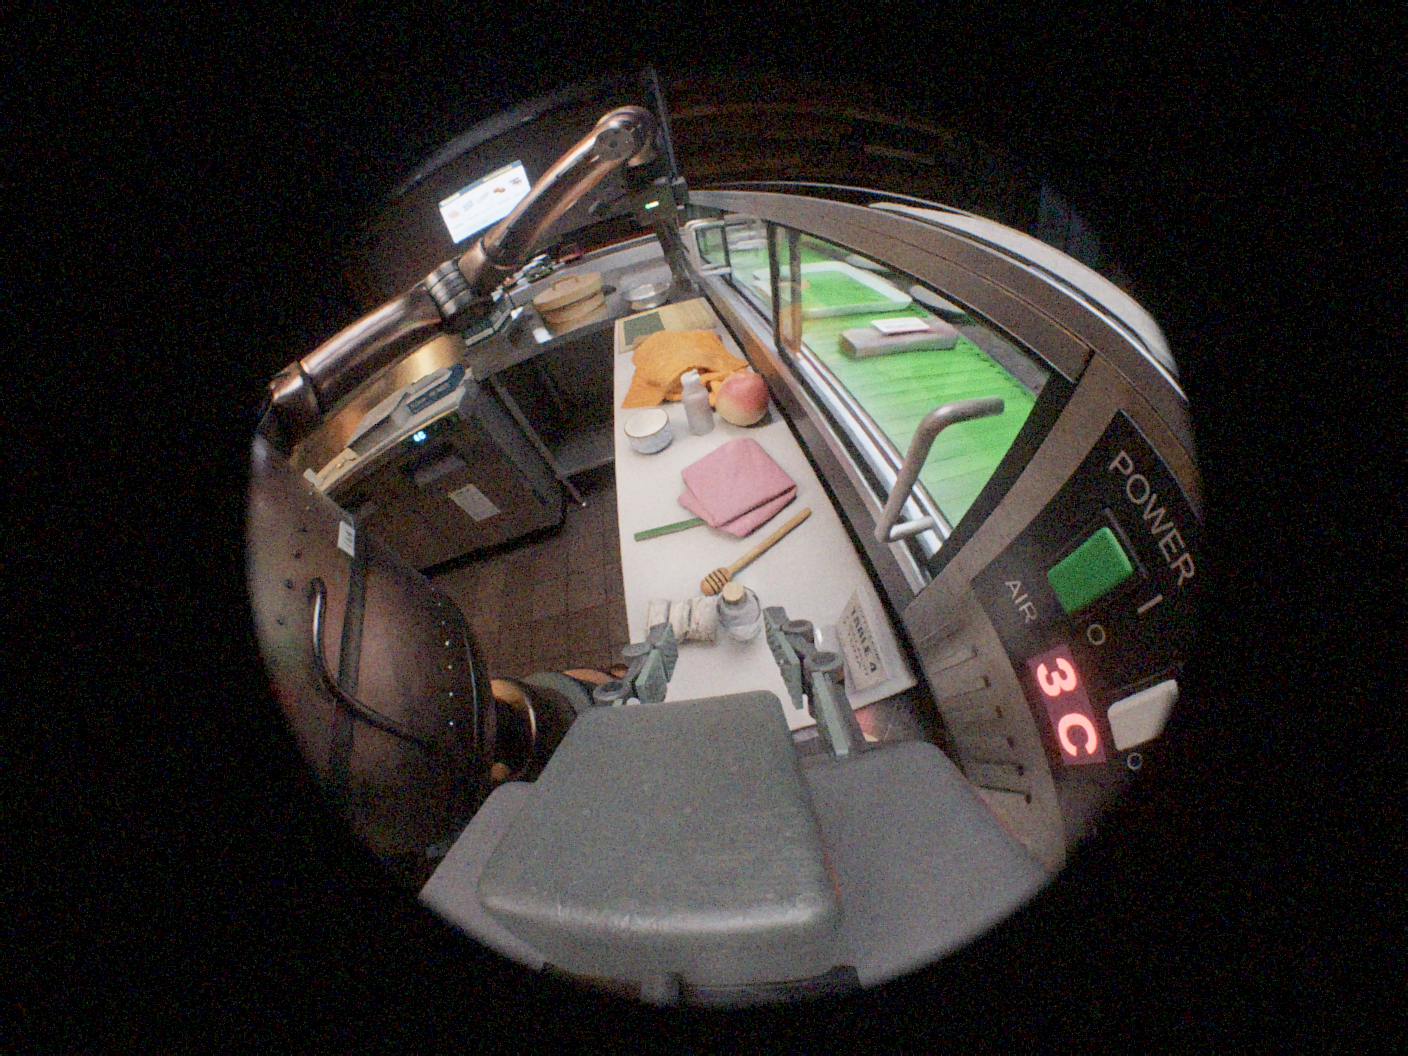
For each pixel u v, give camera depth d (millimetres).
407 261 2729
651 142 248
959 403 118
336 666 136
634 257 1270
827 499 404
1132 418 53
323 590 135
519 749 452
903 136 1603
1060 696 97
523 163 2373
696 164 1881
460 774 229
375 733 149
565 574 1564
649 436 455
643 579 378
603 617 1416
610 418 1735
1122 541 63
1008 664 140
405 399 931
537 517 1484
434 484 1140
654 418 503
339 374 229
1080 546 81
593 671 824
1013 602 128
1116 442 61
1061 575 88
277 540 109
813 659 123
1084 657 85
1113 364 54
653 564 387
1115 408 60
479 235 3009
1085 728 79
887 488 259
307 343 2366
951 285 110
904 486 154
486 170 2214
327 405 235
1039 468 103
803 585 348
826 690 103
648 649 159
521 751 450
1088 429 74
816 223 187
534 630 1419
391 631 210
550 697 579
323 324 2378
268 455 113
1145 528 55
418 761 182
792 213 210
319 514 170
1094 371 63
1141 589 58
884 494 262
